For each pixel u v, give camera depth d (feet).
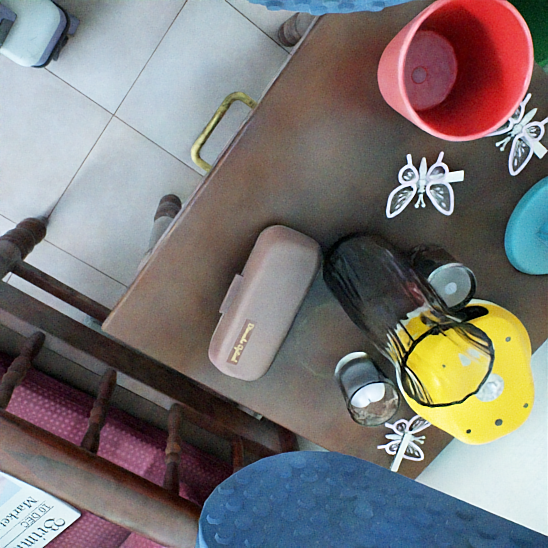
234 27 3.209
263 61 3.304
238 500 0.274
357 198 1.655
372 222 1.692
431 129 1.285
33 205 3.411
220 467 2.673
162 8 3.115
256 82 3.342
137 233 3.579
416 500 0.279
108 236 3.557
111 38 3.132
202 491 2.403
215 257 1.656
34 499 2.393
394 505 0.274
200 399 2.762
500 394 1.679
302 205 1.637
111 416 2.444
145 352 1.741
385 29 1.487
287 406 1.901
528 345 1.791
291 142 1.562
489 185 1.706
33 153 3.298
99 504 1.785
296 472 0.305
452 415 1.686
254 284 1.527
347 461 0.317
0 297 2.367
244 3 3.170
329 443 1.990
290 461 0.317
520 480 1.858
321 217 1.660
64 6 3.038
